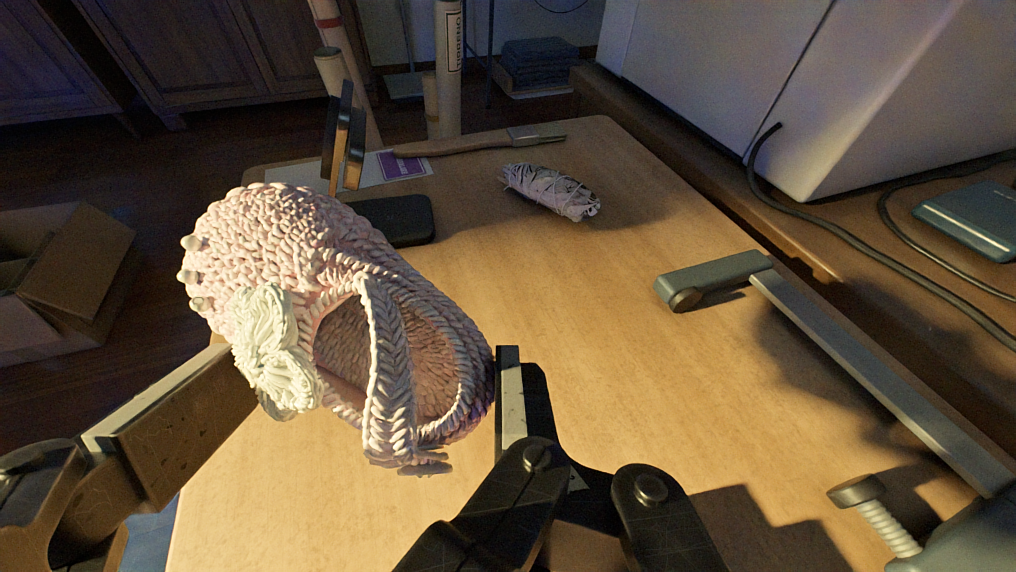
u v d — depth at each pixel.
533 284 0.289
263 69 1.798
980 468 0.194
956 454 0.198
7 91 1.500
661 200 0.367
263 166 0.389
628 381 0.236
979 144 0.397
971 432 0.220
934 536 0.173
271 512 0.184
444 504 0.188
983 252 0.317
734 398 0.230
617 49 0.547
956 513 0.186
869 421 0.222
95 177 1.587
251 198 0.100
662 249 0.319
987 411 0.240
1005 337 0.260
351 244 0.100
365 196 0.359
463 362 0.088
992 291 0.292
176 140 1.810
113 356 1.026
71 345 1.007
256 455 0.201
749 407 0.226
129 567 0.724
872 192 0.386
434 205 0.352
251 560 0.171
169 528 0.768
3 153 1.693
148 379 0.984
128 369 1.002
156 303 1.151
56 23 1.420
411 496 0.190
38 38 1.428
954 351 0.257
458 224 0.335
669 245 0.323
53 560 0.062
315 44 1.798
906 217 0.359
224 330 0.096
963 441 0.204
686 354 0.250
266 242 0.091
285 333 0.075
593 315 0.270
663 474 0.061
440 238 0.321
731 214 0.387
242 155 1.734
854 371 0.232
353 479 0.194
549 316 0.268
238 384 0.099
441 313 0.095
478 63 2.506
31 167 1.624
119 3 1.481
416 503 0.188
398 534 0.179
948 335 0.266
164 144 1.782
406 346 0.084
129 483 0.071
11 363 0.990
